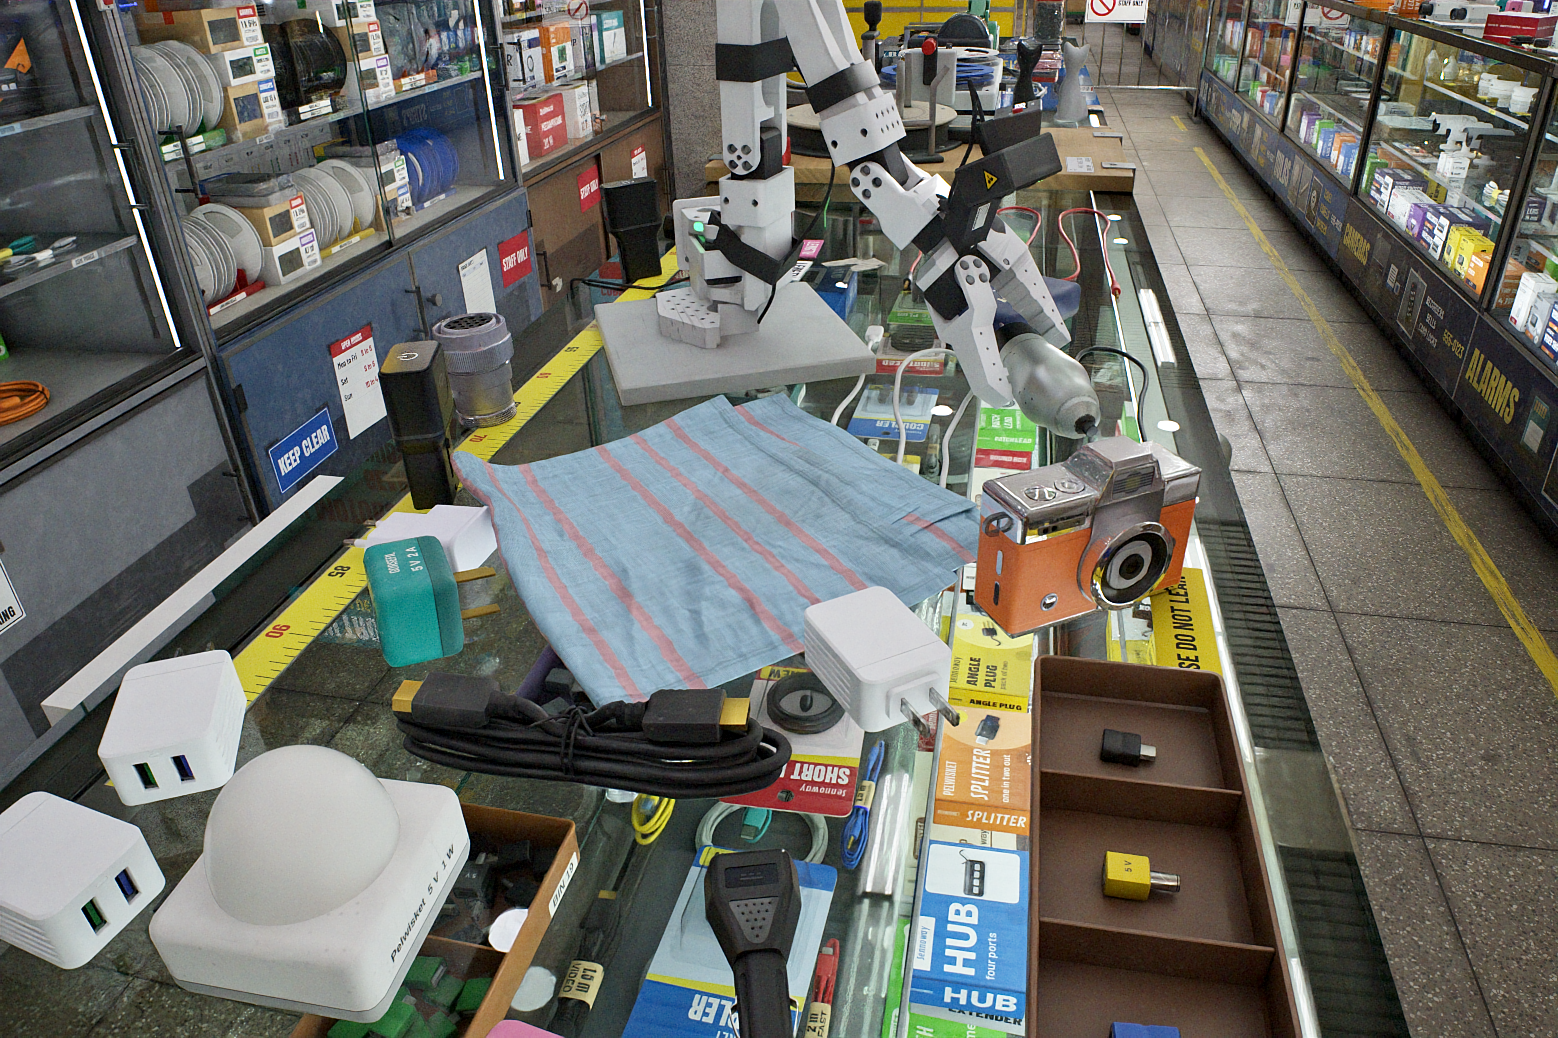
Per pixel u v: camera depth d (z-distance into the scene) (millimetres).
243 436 1867
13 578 1437
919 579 474
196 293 1733
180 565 1761
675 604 461
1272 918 289
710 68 3948
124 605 1644
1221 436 2305
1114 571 432
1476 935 1364
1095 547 425
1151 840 339
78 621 1556
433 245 2432
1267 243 4285
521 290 2903
